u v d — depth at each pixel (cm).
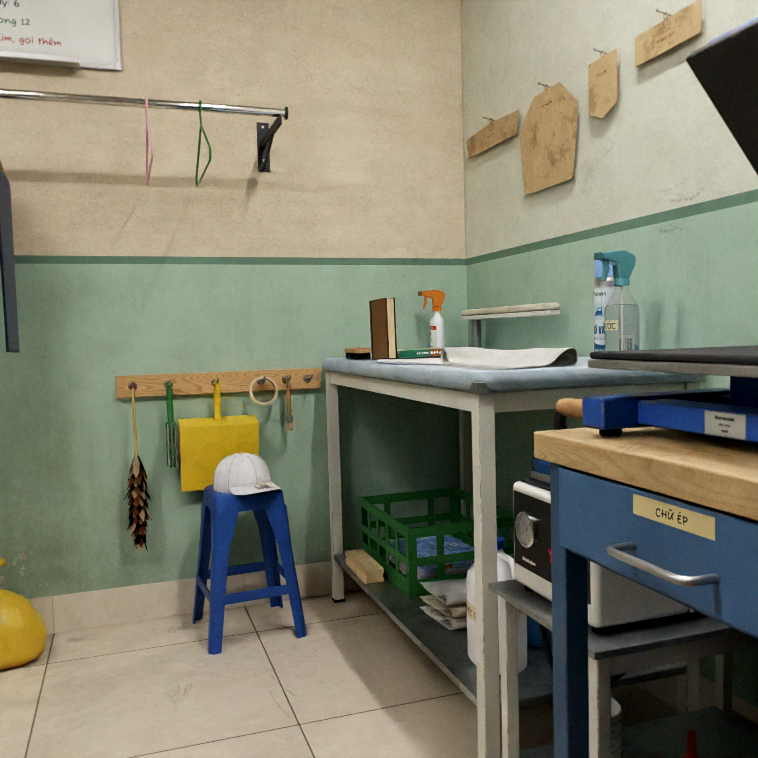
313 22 255.4
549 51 219.4
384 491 271.8
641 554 81.2
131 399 242.3
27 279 230.8
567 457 93.3
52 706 190.1
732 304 158.0
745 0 151.3
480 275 267.6
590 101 198.9
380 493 271.3
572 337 214.7
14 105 227.4
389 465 271.9
